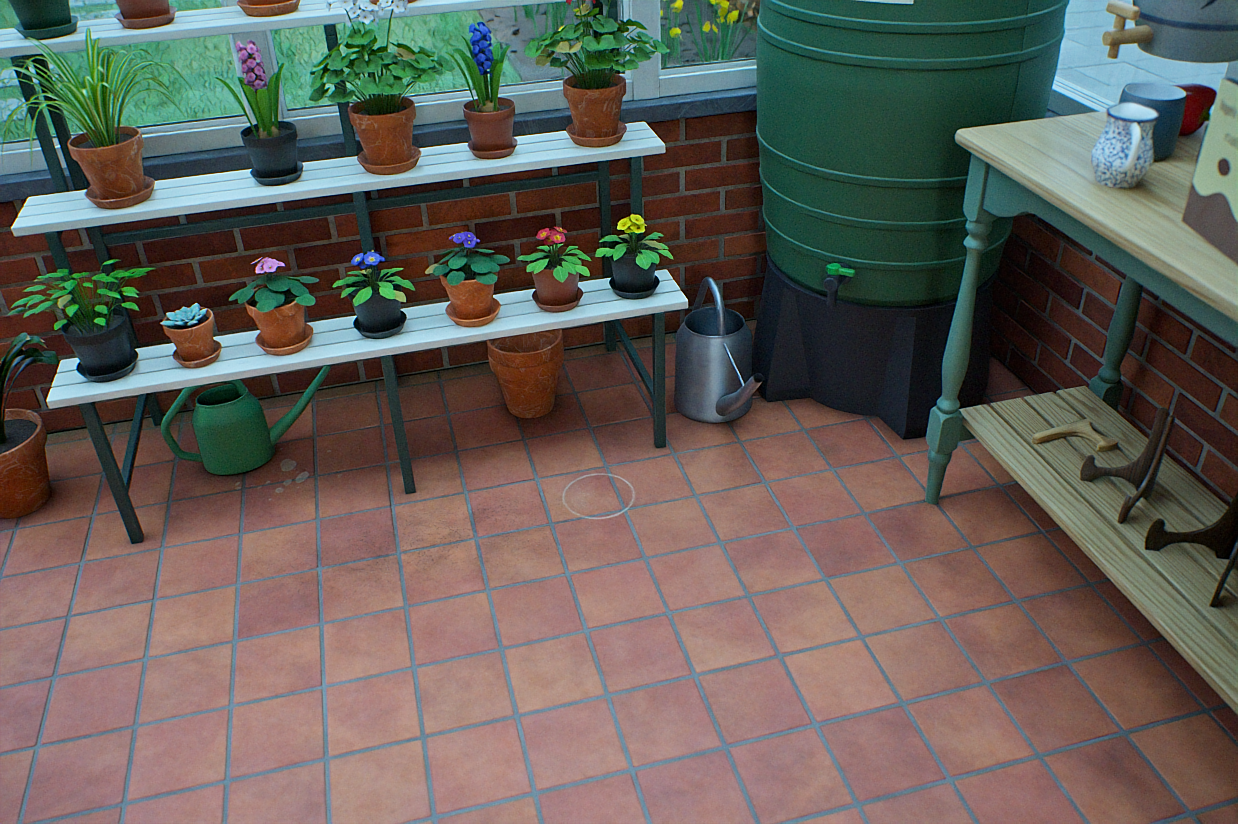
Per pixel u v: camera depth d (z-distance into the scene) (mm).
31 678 1762
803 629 1801
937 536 1989
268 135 1896
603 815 1510
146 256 2218
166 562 1998
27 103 1846
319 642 1813
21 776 1595
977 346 2227
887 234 1991
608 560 1964
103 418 2392
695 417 2331
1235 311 1186
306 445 2307
